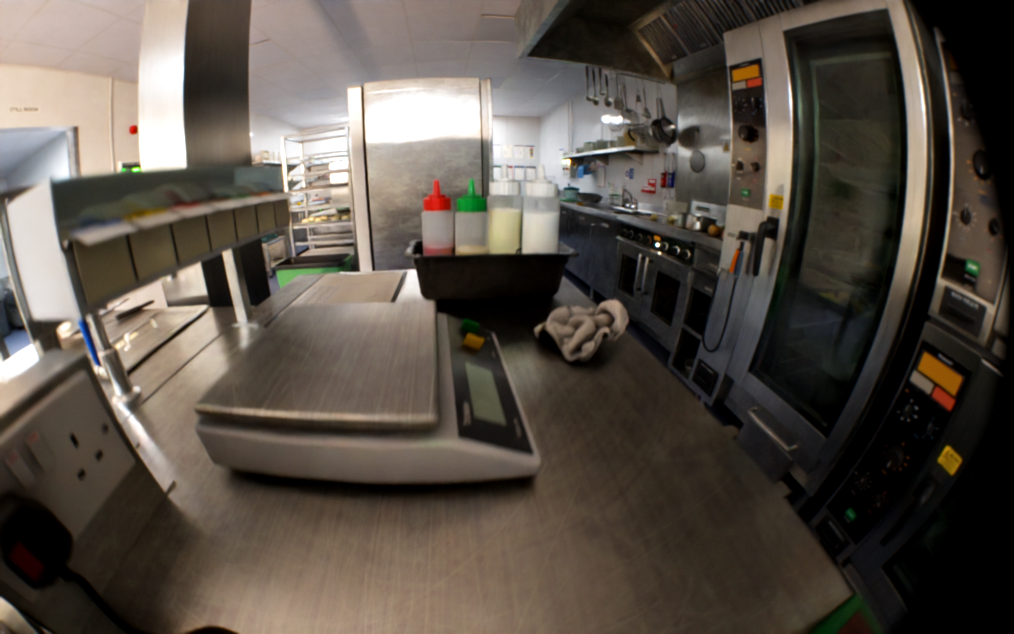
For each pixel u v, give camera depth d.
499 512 0.213
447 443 0.217
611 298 2.559
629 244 2.190
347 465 0.225
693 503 0.183
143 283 0.217
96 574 0.100
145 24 0.424
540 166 0.563
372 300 0.646
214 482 0.227
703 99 1.843
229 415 0.216
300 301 0.656
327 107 4.895
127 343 0.456
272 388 0.245
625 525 0.183
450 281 0.602
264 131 4.804
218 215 0.320
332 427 0.231
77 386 0.131
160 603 0.111
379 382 0.254
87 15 0.771
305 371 0.270
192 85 0.532
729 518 0.157
